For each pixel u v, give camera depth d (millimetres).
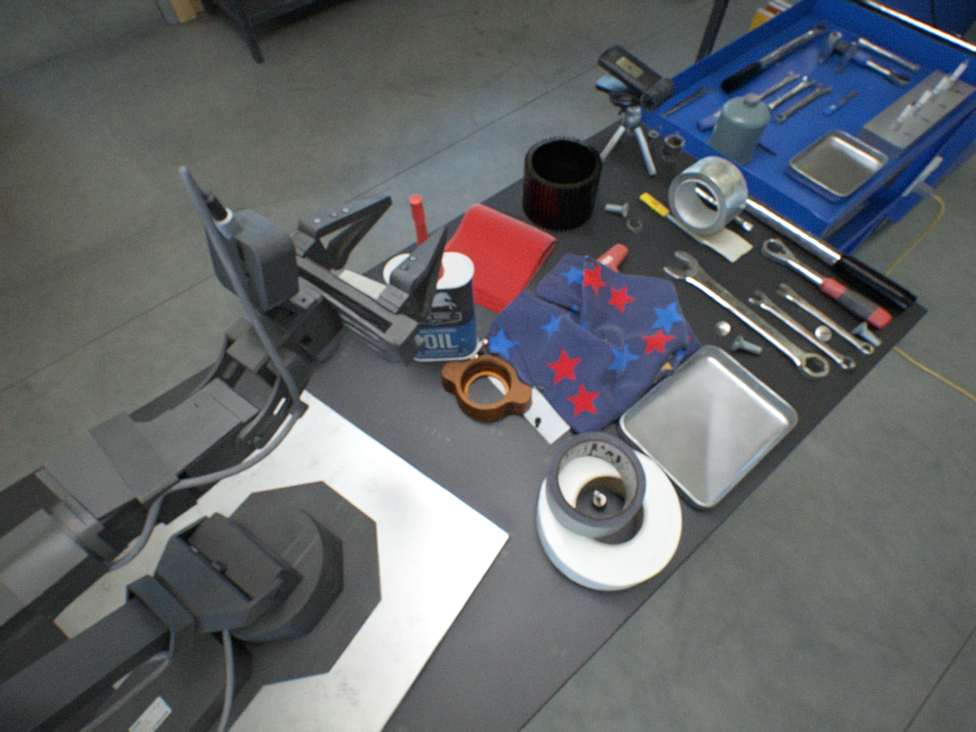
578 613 577
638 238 843
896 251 1981
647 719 1273
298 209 2129
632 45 2665
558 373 708
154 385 1740
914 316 762
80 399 1718
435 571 586
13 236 2076
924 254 1973
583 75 2546
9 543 289
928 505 1516
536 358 723
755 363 728
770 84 1190
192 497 336
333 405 704
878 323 738
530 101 2453
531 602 583
